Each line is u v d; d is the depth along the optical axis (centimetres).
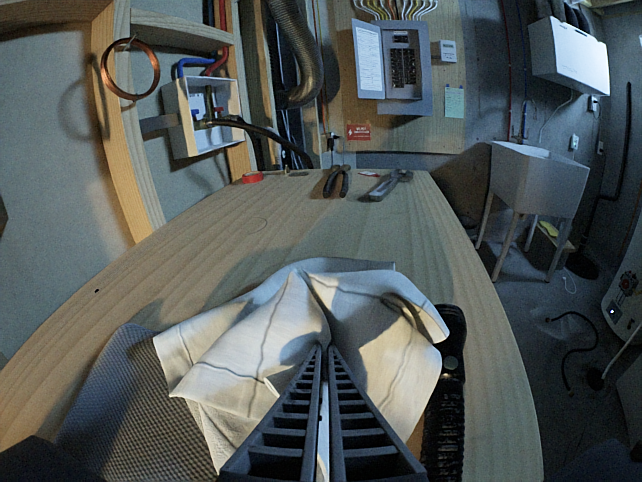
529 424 7.9
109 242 36.5
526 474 5.2
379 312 13.3
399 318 13.0
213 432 9.3
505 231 168.1
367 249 27.9
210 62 53.9
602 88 60.2
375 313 13.4
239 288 23.5
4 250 15.1
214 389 10.8
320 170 64.0
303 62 80.0
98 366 12.7
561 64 70.3
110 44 22.0
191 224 39.5
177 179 53.9
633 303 48.9
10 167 14.9
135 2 26.2
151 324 19.0
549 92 103.0
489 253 161.0
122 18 20.9
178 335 15.4
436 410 9.4
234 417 10.2
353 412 6.5
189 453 9.0
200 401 10.2
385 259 25.8
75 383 11.6
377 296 13.5
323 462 7.1
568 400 50.9
